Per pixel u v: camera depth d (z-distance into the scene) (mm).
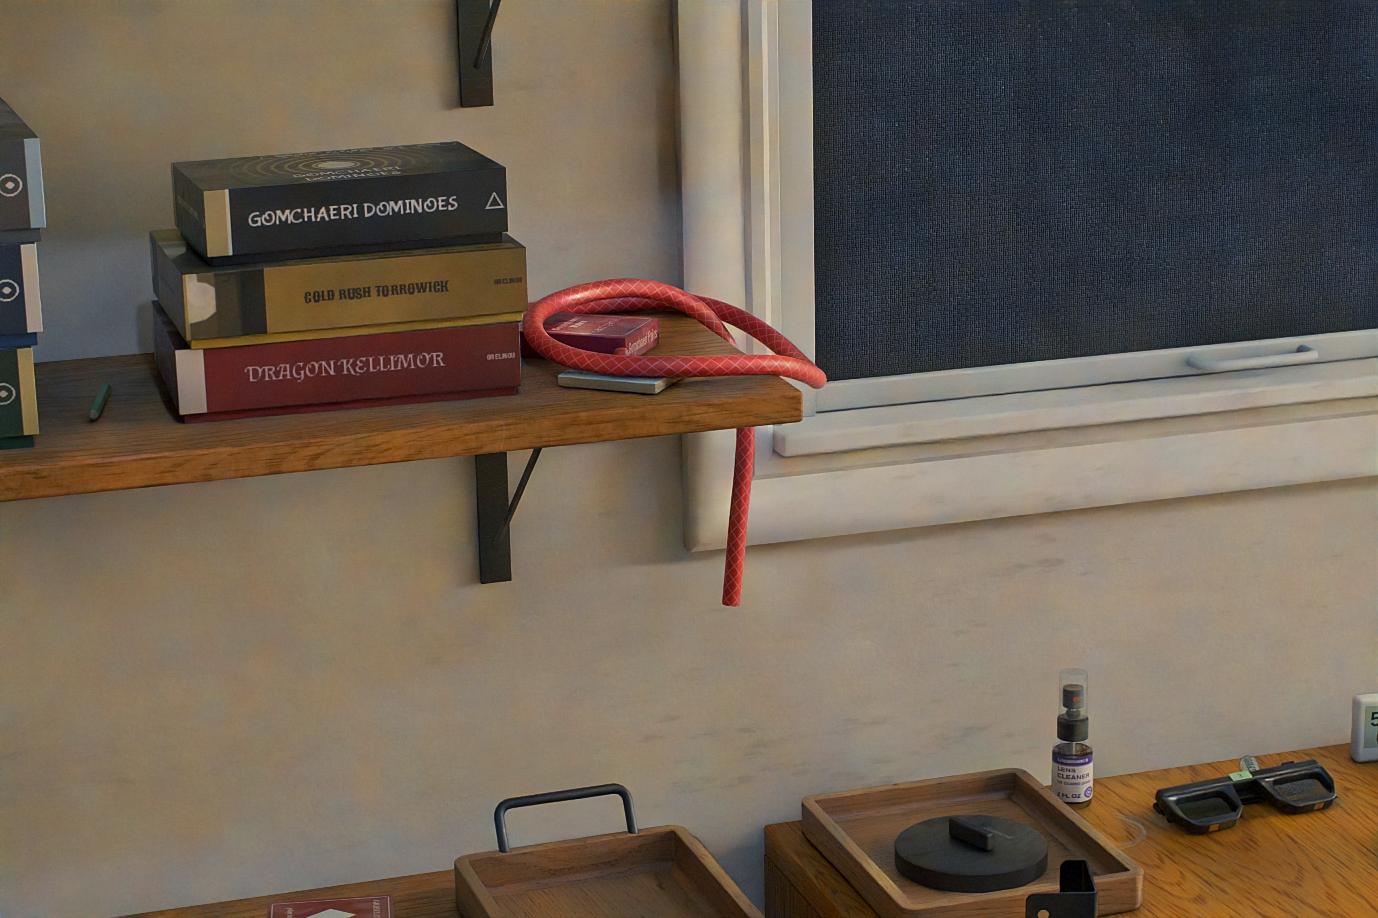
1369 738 2418
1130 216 2344
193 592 2158
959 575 2344
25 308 1827
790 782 2344
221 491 2146
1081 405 2310
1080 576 2377
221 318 1881
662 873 2212
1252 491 2406
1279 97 2358
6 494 1809
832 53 2235
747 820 2341
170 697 2172
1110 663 2406
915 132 2271
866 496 2286
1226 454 2374
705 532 2249
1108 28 2298
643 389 1949
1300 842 2269
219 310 1879
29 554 2114
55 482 1817
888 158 2270
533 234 2169
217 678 2180
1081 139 2315
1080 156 2318
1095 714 2413
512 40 2128
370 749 2230
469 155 1982
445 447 1887
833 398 2299
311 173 1926
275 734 2204
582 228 2179
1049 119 2302
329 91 2097
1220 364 2360
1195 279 2375
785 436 2240
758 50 2173
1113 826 2307
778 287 2238
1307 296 2410
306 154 2001
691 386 1970
